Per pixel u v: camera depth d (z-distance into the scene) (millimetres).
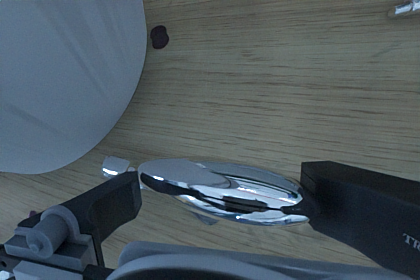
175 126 193
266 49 167
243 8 177
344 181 81
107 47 141
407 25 134
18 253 96
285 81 160
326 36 152
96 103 170
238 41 177
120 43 152
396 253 68
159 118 201
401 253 67
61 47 111
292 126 155
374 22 141
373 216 74
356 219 79
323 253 142
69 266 81
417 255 63
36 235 78
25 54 100
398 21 136
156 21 212
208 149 179
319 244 143
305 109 153
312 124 150
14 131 141
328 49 150
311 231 145
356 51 144
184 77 194
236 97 174
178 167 119
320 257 142
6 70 100
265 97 165
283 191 90
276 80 162
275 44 165
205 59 187
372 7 142
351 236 82
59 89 131
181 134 190
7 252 100
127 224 205
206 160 112
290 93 158
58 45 109
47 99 131
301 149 152
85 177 232
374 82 138
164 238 189
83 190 231
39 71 112
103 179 222
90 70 140
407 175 128
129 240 203
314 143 149
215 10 187
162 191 128
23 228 105
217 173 105
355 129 140
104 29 129
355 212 79
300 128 153
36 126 147
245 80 172
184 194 115
